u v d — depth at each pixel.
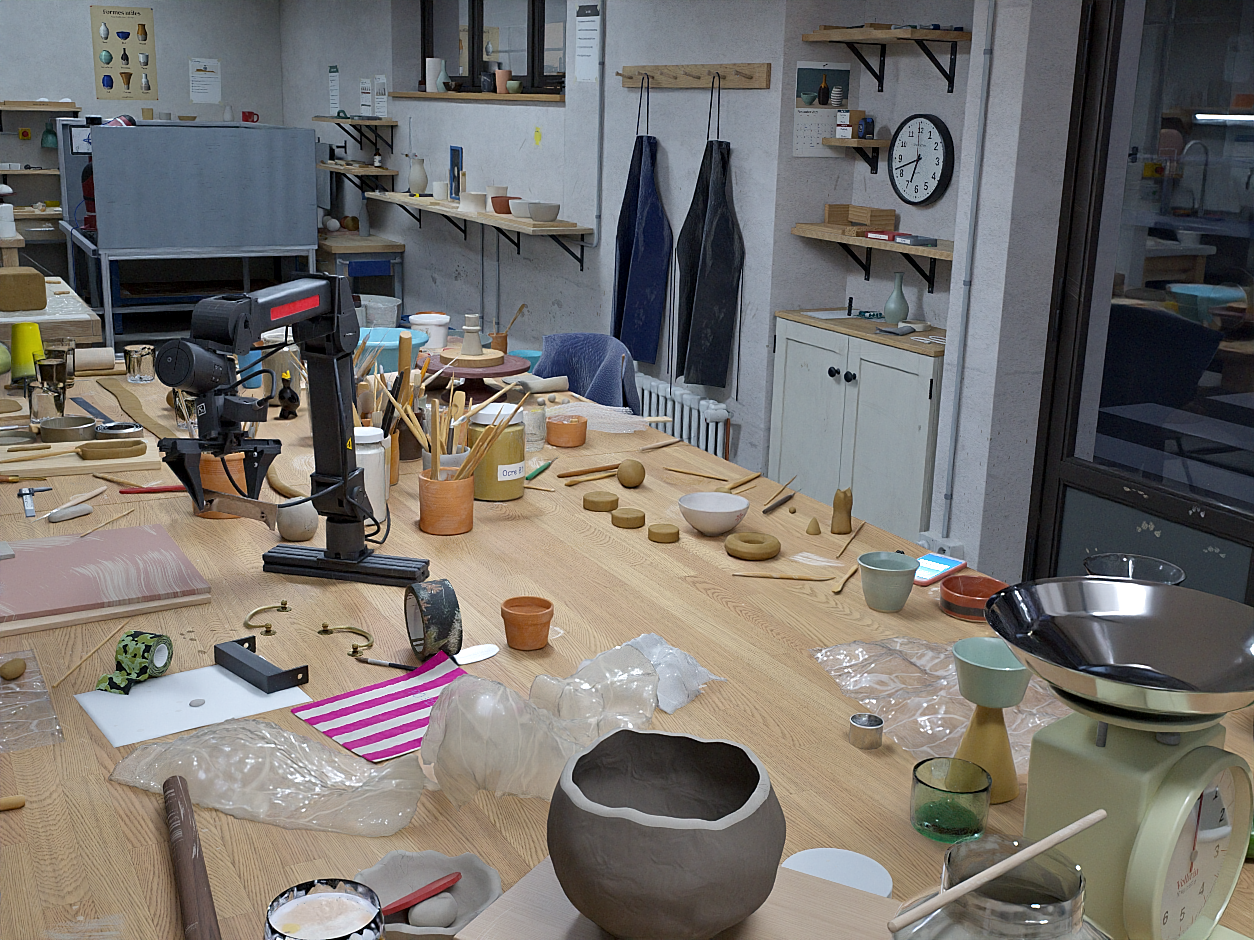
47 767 1.585
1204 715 1.172
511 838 1.461
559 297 6.070
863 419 4.248
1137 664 1.270
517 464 2.673
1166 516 3.472
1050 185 3.639
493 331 6.773
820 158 4.585
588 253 5.780
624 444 3.158
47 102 8.953
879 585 2.125
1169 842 1.128
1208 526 3.355
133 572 2.173
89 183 7.491
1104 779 1.166
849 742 1.702
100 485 2.715
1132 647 1.286
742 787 1.196
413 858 1.349
